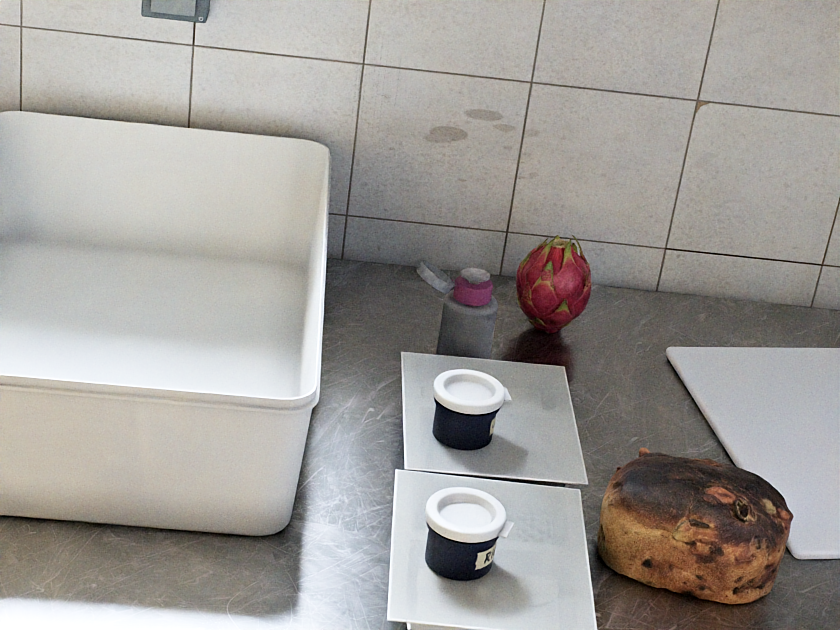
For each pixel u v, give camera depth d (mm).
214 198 1988
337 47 1944
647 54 1950
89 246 1999
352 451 1676
